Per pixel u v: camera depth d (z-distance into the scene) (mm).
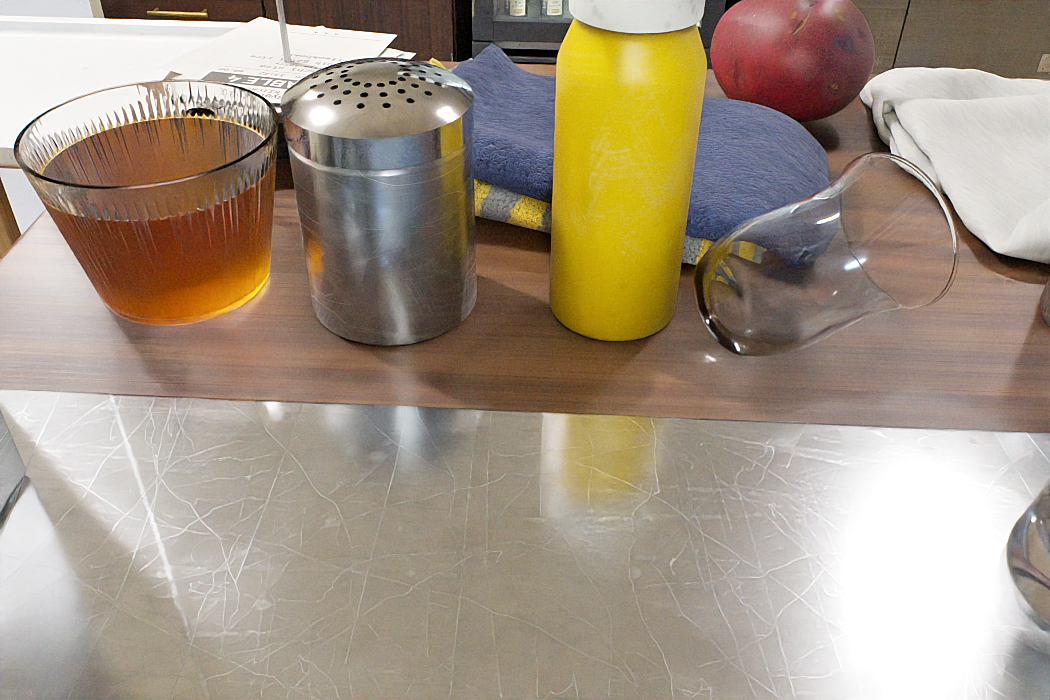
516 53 2788
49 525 281
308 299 395
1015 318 390
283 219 447
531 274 412
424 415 321
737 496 293
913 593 265
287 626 254
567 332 379
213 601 260
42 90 768
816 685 242
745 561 273
